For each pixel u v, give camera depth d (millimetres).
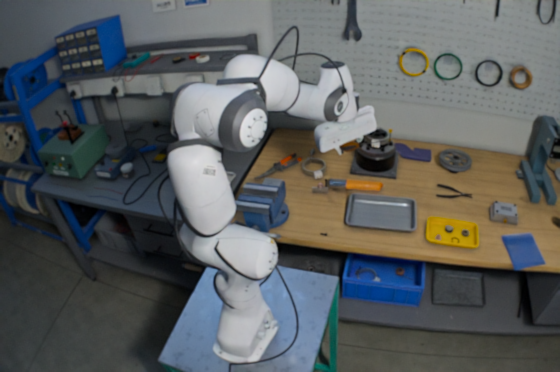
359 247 1306
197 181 646
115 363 1718
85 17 1690
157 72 1572
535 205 1445
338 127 1129
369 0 1427
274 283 1182
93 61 1594
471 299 1858
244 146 634
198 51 1698
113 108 2095
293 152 1770
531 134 1660
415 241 1318
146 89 1609
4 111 2292
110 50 1615
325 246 1336
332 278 1195
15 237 2458
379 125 1834
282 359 970
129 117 2117
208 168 650
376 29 1506
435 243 1302
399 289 1790
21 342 1687
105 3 1622
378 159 1568
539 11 1222
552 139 1315
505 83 1515
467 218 1400
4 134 2084
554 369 1625
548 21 1252
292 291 1157
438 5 1373
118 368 1696
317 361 1817
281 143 1834
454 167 1562
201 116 623
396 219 1406
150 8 1623
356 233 1357
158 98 1985
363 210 1449
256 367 948
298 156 1743
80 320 1914
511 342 1813
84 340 1804
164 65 1578
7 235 2470
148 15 1651
